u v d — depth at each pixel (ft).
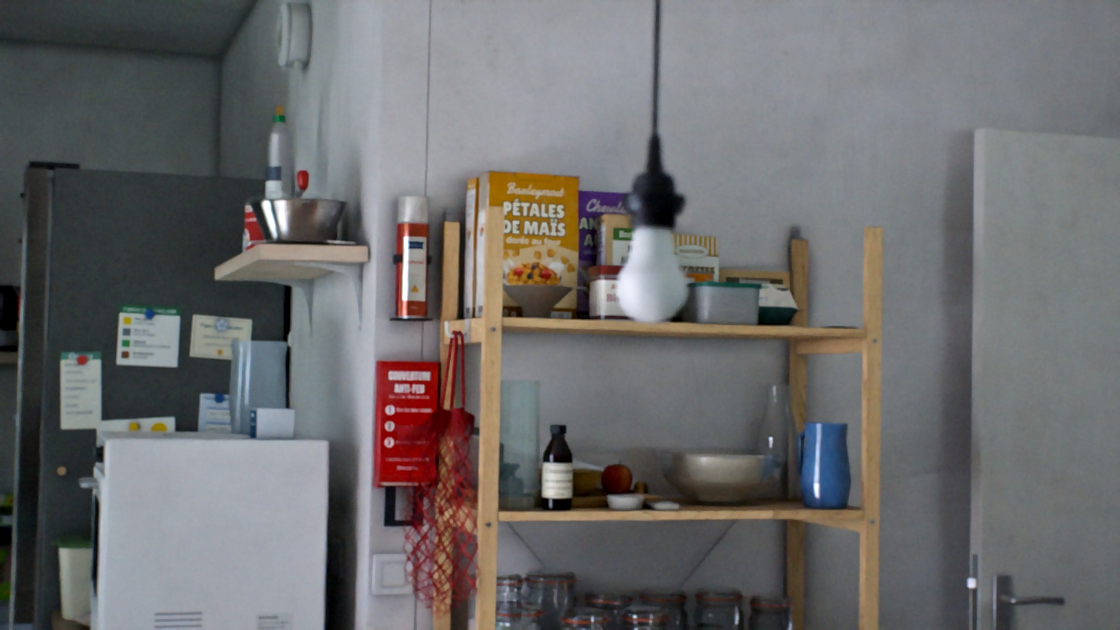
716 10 11.597
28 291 13.449
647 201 4.629
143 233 13.743
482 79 11.055
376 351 10.770
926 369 12.011
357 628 10.957
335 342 12.085
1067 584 11.615
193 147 19.980
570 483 9.958
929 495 11.984
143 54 19.836
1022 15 12.364
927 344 12.021
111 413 13.615
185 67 19.983
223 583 10.580
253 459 10.665
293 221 10.997
